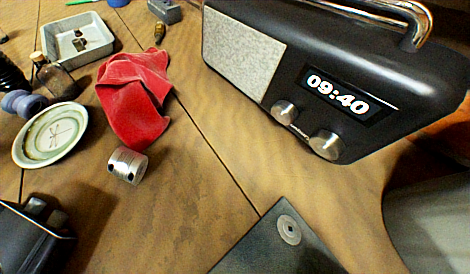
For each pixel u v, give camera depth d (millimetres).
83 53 345
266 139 239
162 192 201
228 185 202
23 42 458
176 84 322
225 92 302
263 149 230
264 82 221
